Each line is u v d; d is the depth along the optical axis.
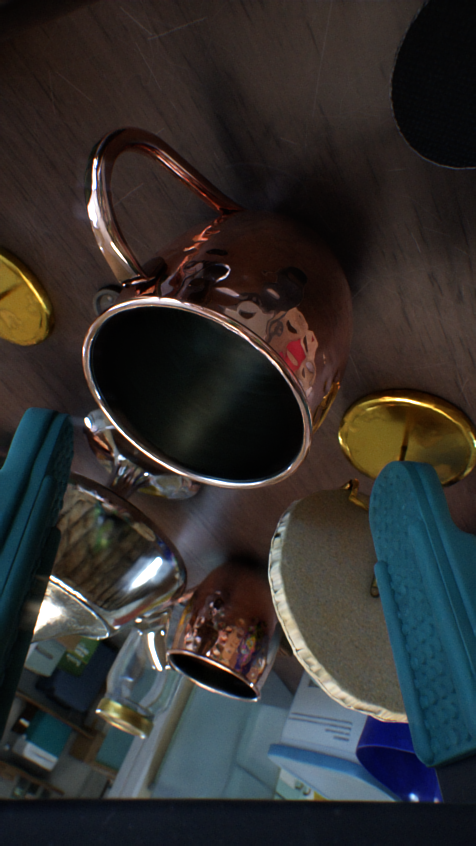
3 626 0.085
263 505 0.362
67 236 0.255
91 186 0.133
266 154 0.189
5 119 0.221
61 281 0.279
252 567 0.425
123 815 0.062
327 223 0.199
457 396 0.234
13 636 0.100
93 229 0.137
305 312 0.150
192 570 0.495
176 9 0.167
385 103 0.164
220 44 0.170
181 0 0.165
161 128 0.197
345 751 0.430
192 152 0.200
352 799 0.480
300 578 0.195
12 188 0.246
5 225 0.265
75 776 4.014
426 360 0.226
